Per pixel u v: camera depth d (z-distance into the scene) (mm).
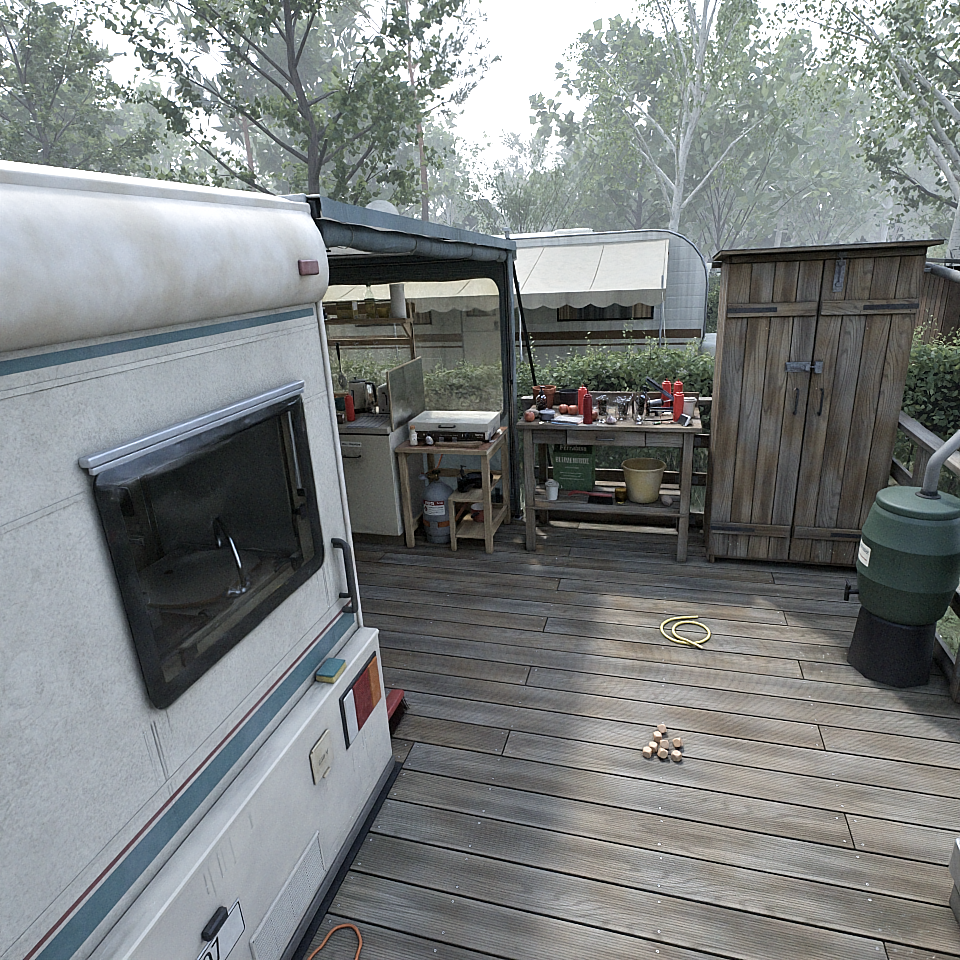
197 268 1319
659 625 3290
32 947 1102
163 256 1231
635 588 3661
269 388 1696
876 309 3188
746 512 3722
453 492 4225
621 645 3143
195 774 1483
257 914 1628
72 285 1044
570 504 4072
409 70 28280
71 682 1155
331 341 4606
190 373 1412
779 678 2840
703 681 2849
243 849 1559
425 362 9781
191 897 1386
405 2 28594
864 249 3178
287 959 1759
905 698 2673
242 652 1635
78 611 1163
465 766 2447
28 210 992
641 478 3947
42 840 1112
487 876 2007
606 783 2333
